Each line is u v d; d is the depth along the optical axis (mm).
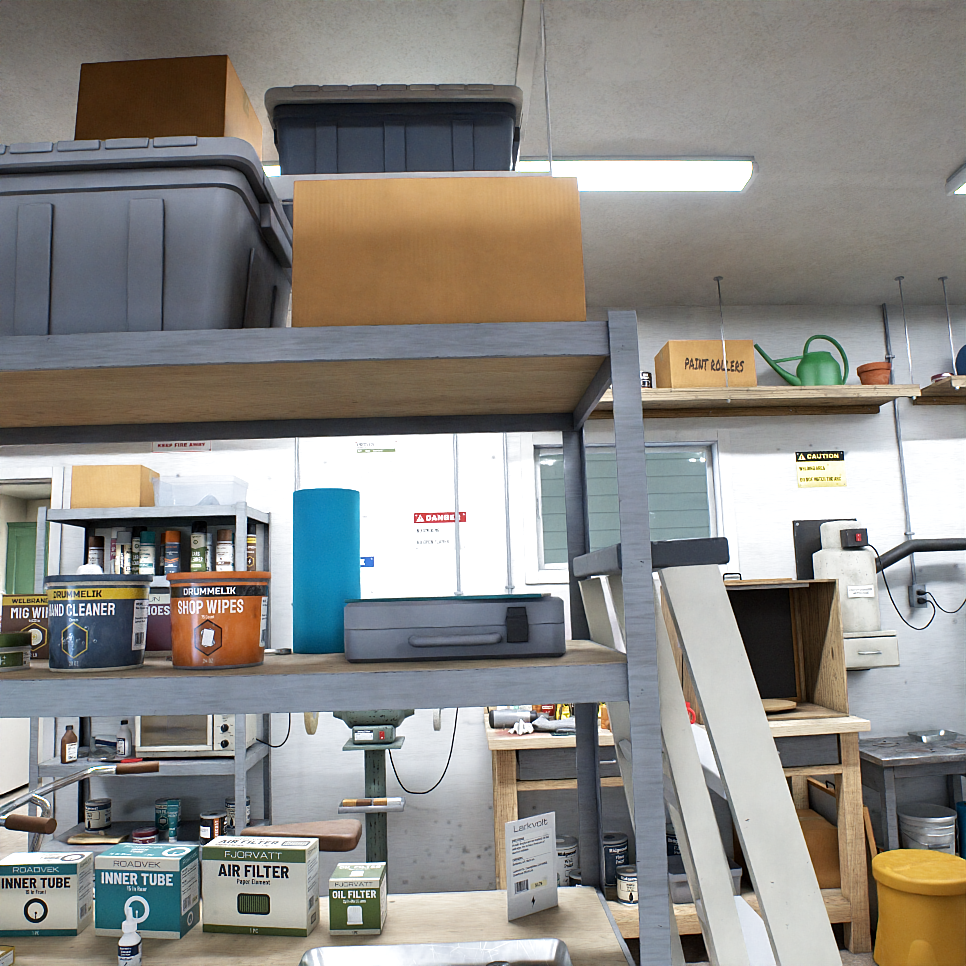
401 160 1722
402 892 3410
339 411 1355
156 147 1010
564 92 2147
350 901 1145
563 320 1040
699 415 3732
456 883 3423
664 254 3239
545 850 1230
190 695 888
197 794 3442
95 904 1142
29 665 1032
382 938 1125
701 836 903
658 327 3827
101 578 975
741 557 3675
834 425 3783
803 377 3596
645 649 906
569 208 1063
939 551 3709
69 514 3162
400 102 1735
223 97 1752
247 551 3475
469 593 3611
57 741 3454
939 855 2794
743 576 3662
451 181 1064
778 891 890
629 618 911
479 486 3685
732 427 3765
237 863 1160
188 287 1019
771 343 3834
